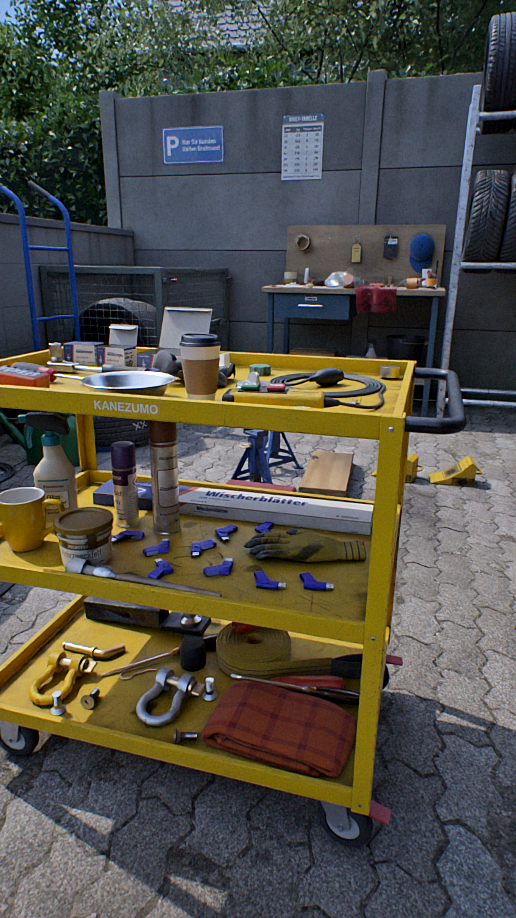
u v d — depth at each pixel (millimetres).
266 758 1042
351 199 4240
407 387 932
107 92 4467
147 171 4582
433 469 2993
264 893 963
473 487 2751
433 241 4062
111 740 1074
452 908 946
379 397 1004
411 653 1562
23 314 3588
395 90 3962
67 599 1795
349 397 1002
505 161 3912
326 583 1008
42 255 3708
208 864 1010
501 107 3284
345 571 1069
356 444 3406
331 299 3885
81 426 1456
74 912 935
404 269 4210
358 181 4191
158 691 1189
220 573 1050
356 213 4258
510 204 3364
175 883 978
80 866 1004
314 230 4298
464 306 4248
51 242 3782
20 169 6059
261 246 4515
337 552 1105
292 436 3546
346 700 1170
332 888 973
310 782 975
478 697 1406
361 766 930
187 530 1227
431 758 1232
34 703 1185
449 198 4067
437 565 2027
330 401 886
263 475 2613
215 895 960
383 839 1056
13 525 1093
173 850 1033
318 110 4125
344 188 4230
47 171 6080
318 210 4323
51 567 1072
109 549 1082
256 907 943
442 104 3913
